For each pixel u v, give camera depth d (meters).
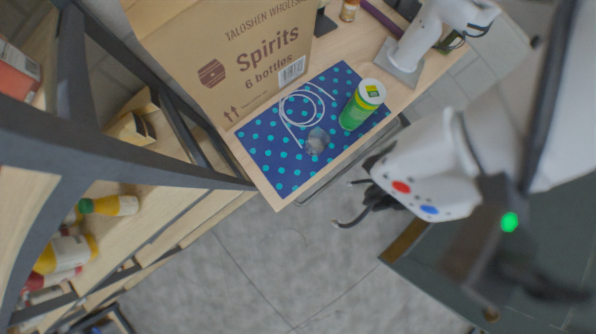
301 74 0.559
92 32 0.247
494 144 0.073
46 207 0.108
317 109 0.549
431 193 0.138
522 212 0.057
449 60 0.612
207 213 0.834
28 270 0.114
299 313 1.235
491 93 0.076
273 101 0.558
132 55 0.376
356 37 0.611
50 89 0.121
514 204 0.057
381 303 1.248
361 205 1.389
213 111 0.413
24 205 0.089
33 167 0.076
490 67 0.617
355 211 1.380
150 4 0.185
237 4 0.225
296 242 1.336
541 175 0.053
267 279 1.283
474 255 0.056
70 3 0.160
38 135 0.072
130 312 1.168
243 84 0.409
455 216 0.141
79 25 0.179
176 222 0.822
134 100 0.449
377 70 0.586
